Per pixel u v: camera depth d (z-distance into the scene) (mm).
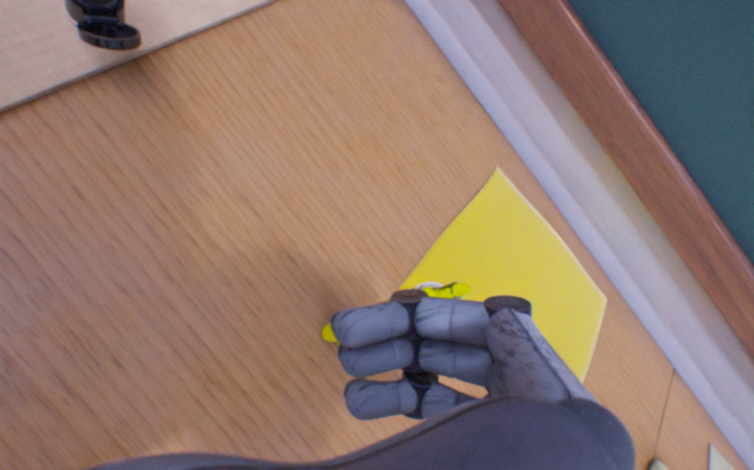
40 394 185
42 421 182
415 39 425
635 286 456
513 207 414
